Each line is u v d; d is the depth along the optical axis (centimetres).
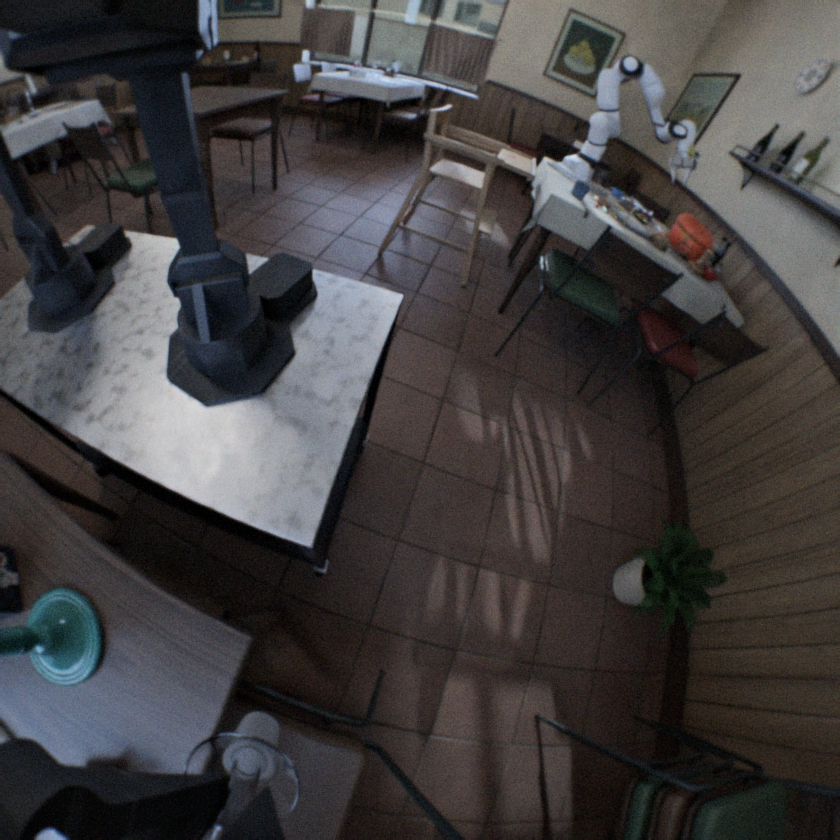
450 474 120.9
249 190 202.0
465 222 231.0
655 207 173.9
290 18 235.9
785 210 90.6
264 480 38.0
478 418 136.6
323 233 184.3
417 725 72.3
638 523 126.1
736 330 86.5
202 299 34.7
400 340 149.8
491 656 88.2
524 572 106.0
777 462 82.9
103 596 22.0
